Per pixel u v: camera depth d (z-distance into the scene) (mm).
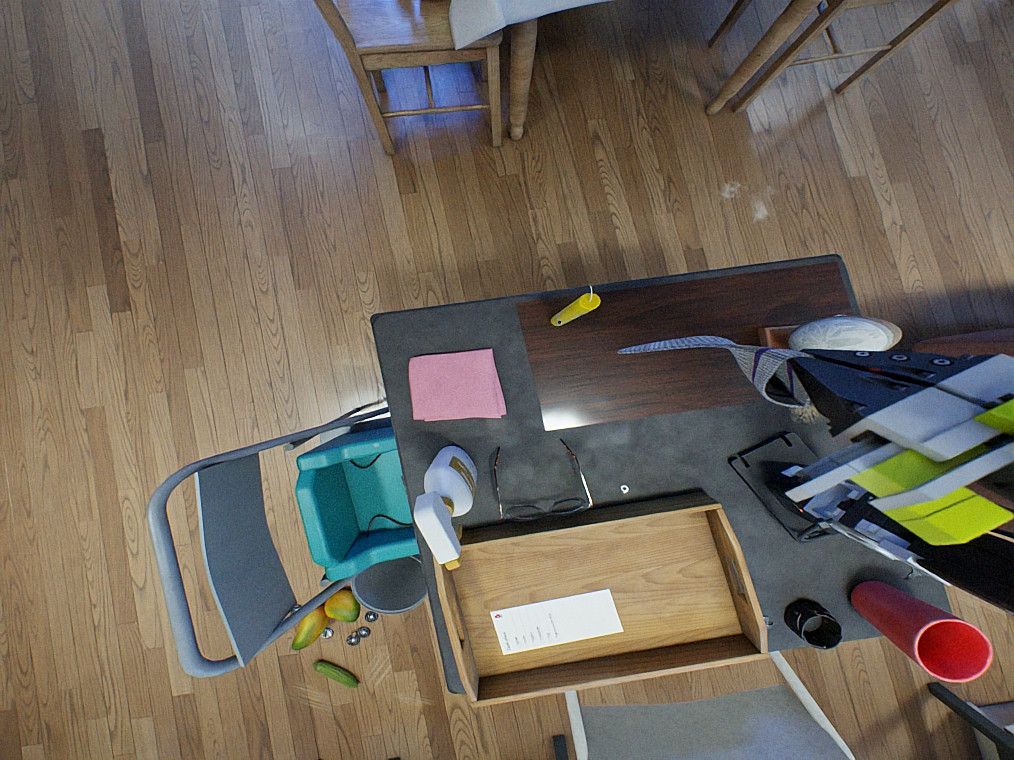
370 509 729
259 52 1362
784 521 533
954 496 148
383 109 1345
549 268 1302
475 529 539
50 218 1318
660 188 1322
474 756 1188
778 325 563
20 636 1217
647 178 1325
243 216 1317
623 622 525
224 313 1292
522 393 557
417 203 1320
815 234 1309
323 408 1268
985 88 1347
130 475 1253
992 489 151
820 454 550
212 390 1273
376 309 1293
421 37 880
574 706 592
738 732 557
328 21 804
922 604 472
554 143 1335
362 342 1284
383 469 735
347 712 1198
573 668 511
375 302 1294
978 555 311
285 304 1294
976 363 171
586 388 556
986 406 148
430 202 1320
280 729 1195
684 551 531
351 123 1341
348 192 1323
